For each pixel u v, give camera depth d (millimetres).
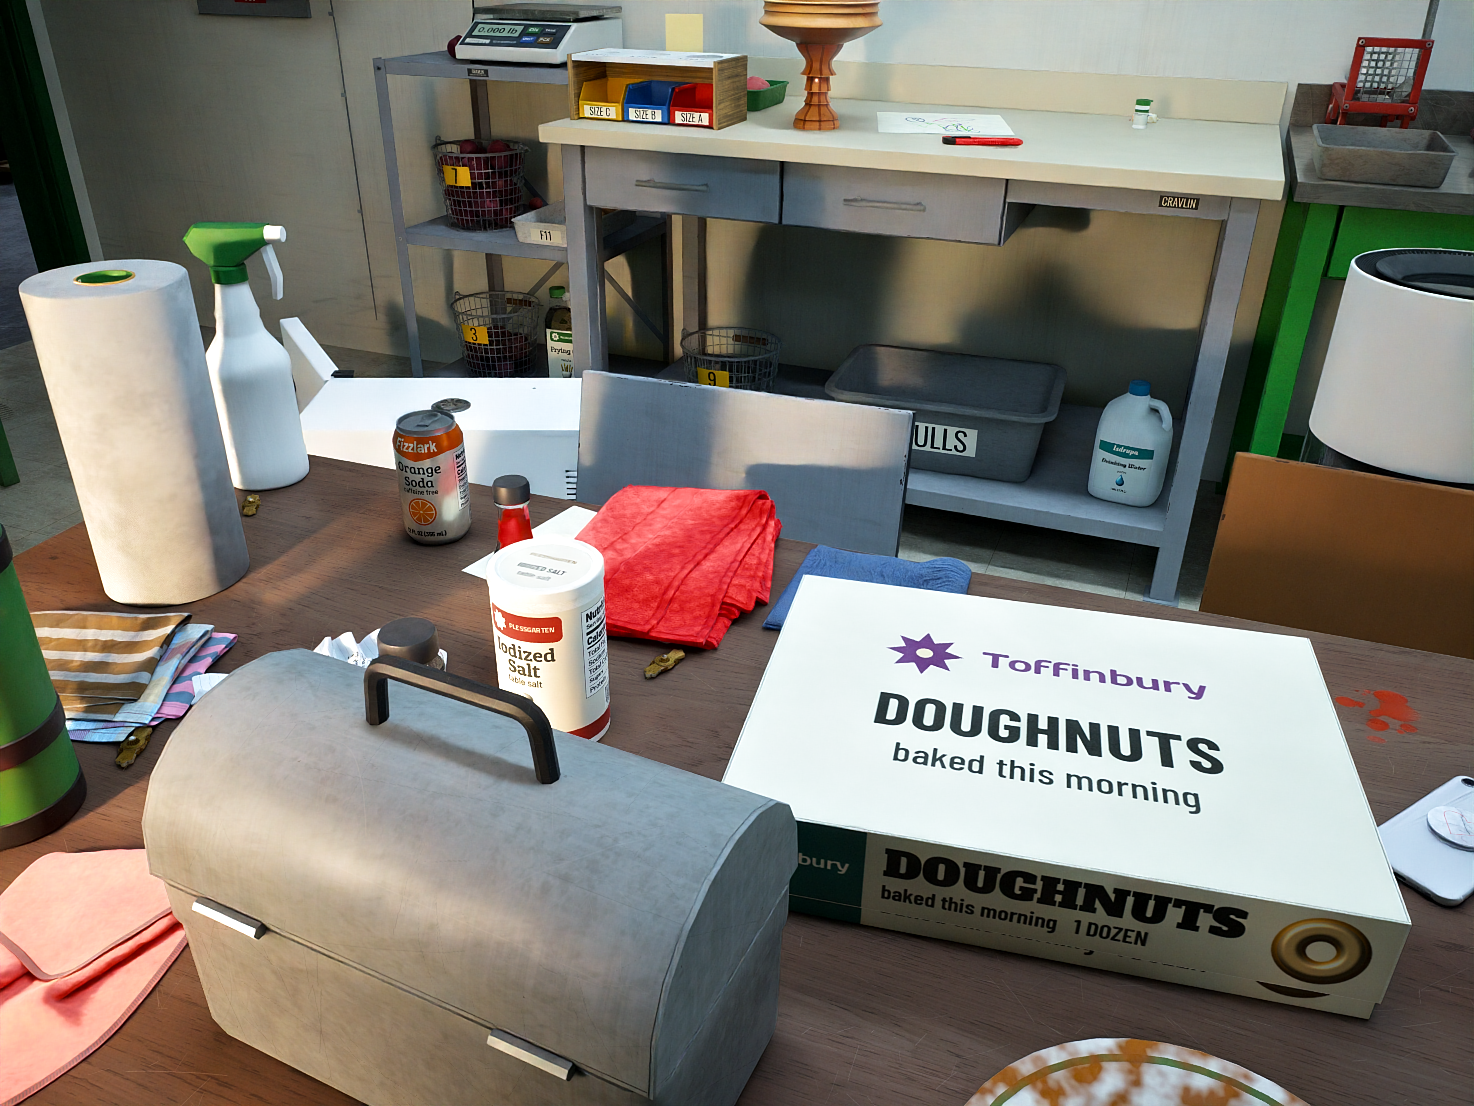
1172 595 2501
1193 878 640
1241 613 1264
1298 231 2683
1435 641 1191
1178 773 720
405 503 1118
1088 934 667
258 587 1062
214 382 1188
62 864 728
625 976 464
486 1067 520
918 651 840
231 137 3776
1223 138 2461
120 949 672
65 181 4016
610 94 2695
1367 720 899
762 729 756
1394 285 1189
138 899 707
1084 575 2617
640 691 923
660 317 3481
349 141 3616
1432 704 919
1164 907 645
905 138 2415
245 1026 611
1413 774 841
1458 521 1160
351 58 3485
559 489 2207
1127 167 2138
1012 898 668
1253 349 2833
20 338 4043
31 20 3808
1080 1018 649
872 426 1343
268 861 536
